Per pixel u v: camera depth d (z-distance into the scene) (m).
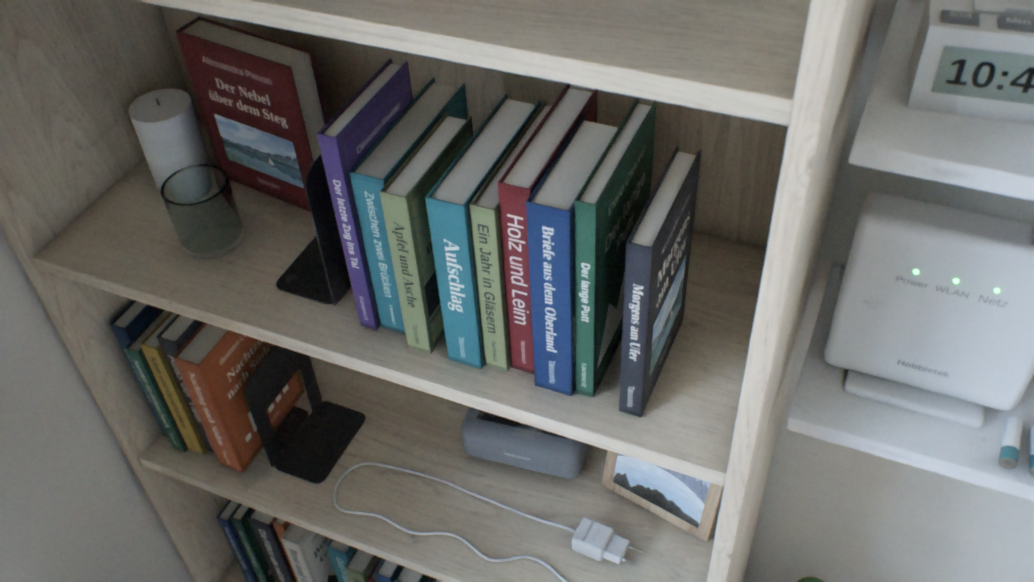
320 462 1.274
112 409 1.223
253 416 1.197
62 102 1.028
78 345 1.140
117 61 1.085
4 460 1.127
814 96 0.537
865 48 0.816
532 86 0.983
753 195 0.962
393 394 1.355
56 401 1.181
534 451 1.209
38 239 1.044
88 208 1.098
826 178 0.748
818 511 1.294
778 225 0.605
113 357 1.201
